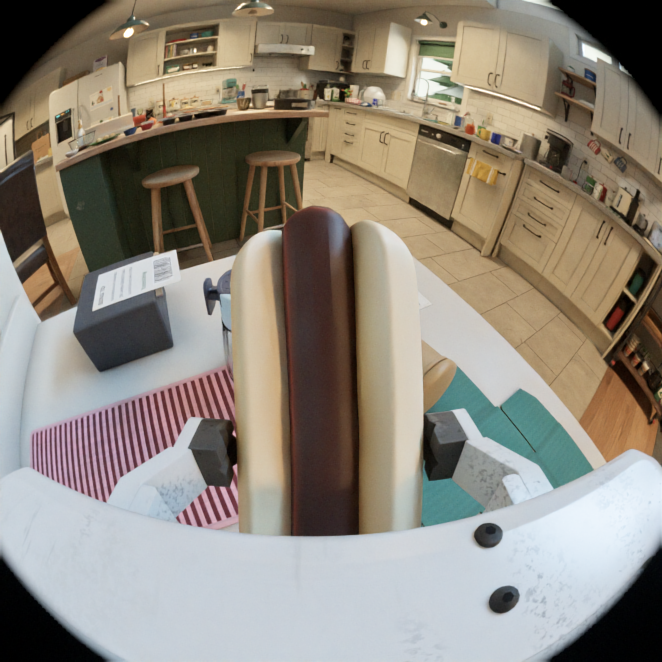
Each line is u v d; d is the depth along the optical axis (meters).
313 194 2.699
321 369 0.083
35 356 0.281
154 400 0.272
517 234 1.899
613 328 1.398
